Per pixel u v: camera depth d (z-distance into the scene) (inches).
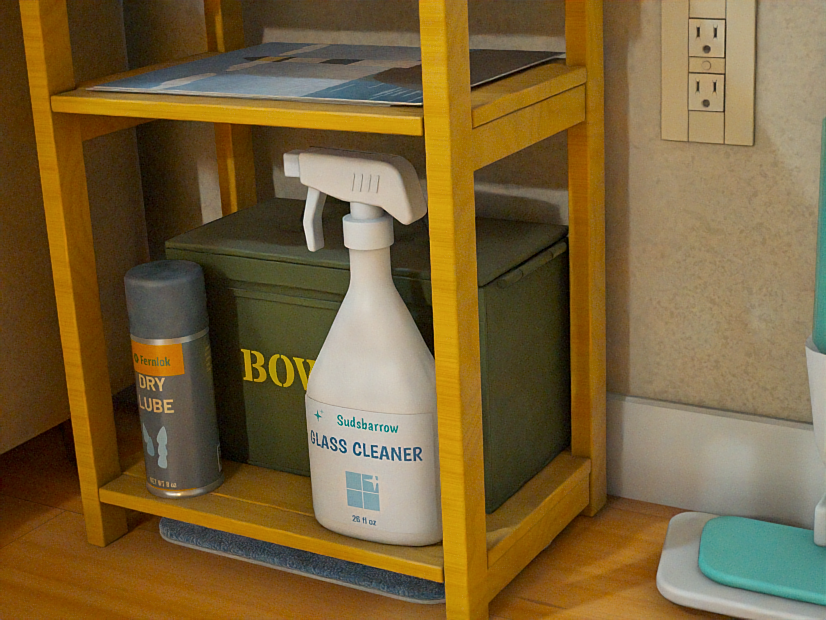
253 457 45.18
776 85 40.76
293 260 41.95
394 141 47.60
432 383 38.52
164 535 45.33
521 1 43.90
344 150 37.90
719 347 43.98
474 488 37.89
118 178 48.16
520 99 37.57
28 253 44.93
